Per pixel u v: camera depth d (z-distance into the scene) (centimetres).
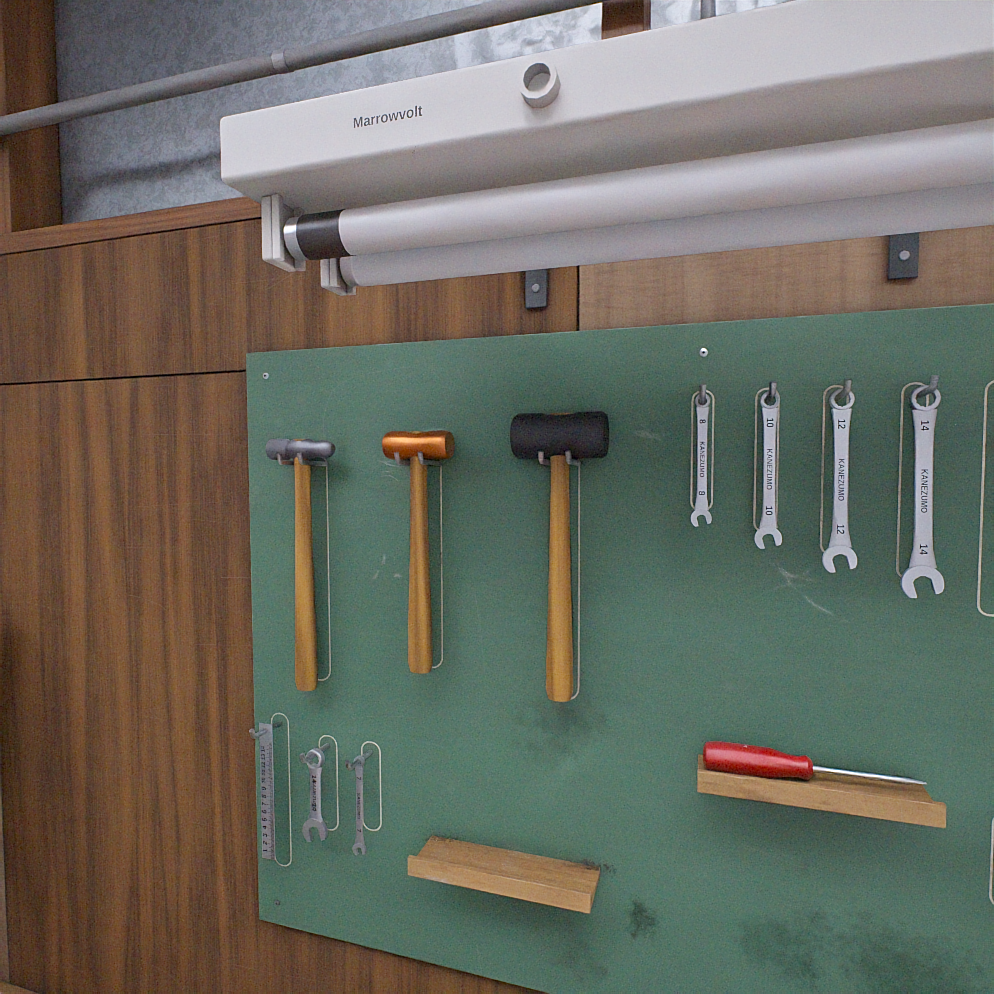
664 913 68.5
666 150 40.3
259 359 80.5
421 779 76.5
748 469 63.7
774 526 60.0
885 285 60.5
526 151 40.4
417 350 73.9
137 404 88.8
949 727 59.5
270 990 86.9
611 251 47.3
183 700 88.9
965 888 59.8
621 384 67.0
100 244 89.2
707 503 62.0
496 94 38.4
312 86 87.5
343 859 80.5
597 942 70.9
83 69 99.5
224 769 87.3
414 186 45.4
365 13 84.6
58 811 97.4
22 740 99.0
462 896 75.7
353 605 78.2
